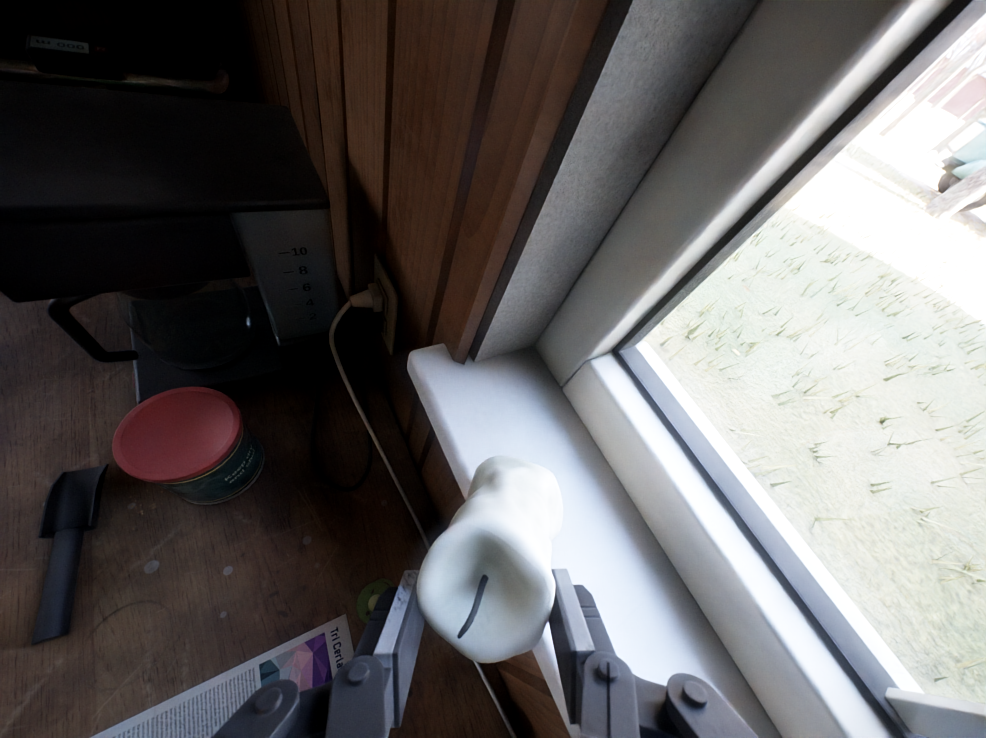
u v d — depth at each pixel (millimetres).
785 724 212
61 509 392
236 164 330
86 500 405
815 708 194
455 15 176
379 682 84
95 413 455
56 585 349
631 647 221
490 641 111
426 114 228
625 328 257
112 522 404
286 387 545
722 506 238
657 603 240
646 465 252
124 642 358
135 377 456
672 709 79
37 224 257
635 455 259
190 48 1190
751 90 149
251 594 405
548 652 208
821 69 130
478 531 117
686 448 254
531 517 142
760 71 145
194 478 363
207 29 1172
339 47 338
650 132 174
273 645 388
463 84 186
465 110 190
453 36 182
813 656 201
